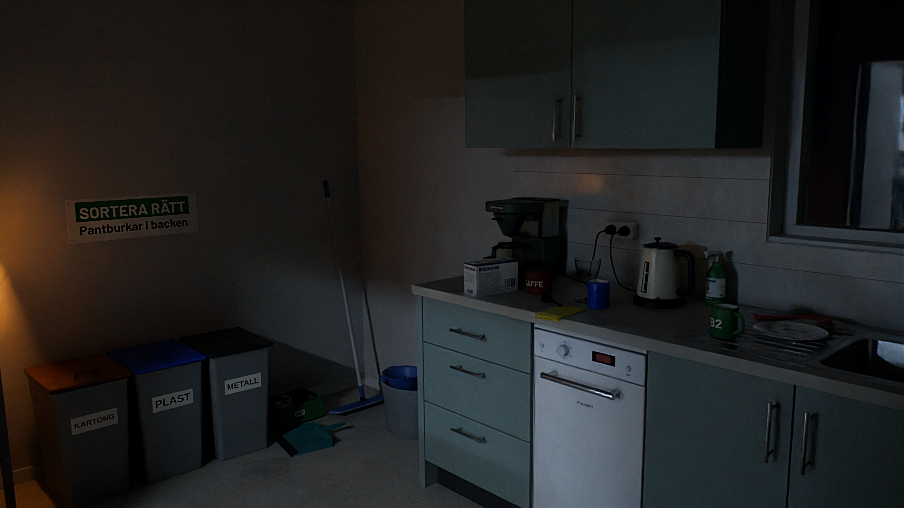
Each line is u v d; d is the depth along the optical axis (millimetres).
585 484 2406
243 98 3668
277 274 3912
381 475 3189
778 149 2423
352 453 3417
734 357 1928
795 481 1861
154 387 3068
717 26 2155
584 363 2346
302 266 4015
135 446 3185
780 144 2430
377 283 4191
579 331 2316
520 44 2741
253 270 3812
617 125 2458
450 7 3475
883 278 2186
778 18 2338
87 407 2877
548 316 2387
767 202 2426
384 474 3198
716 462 2025
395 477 3168
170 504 2948
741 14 2227
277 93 3795
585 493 2410
